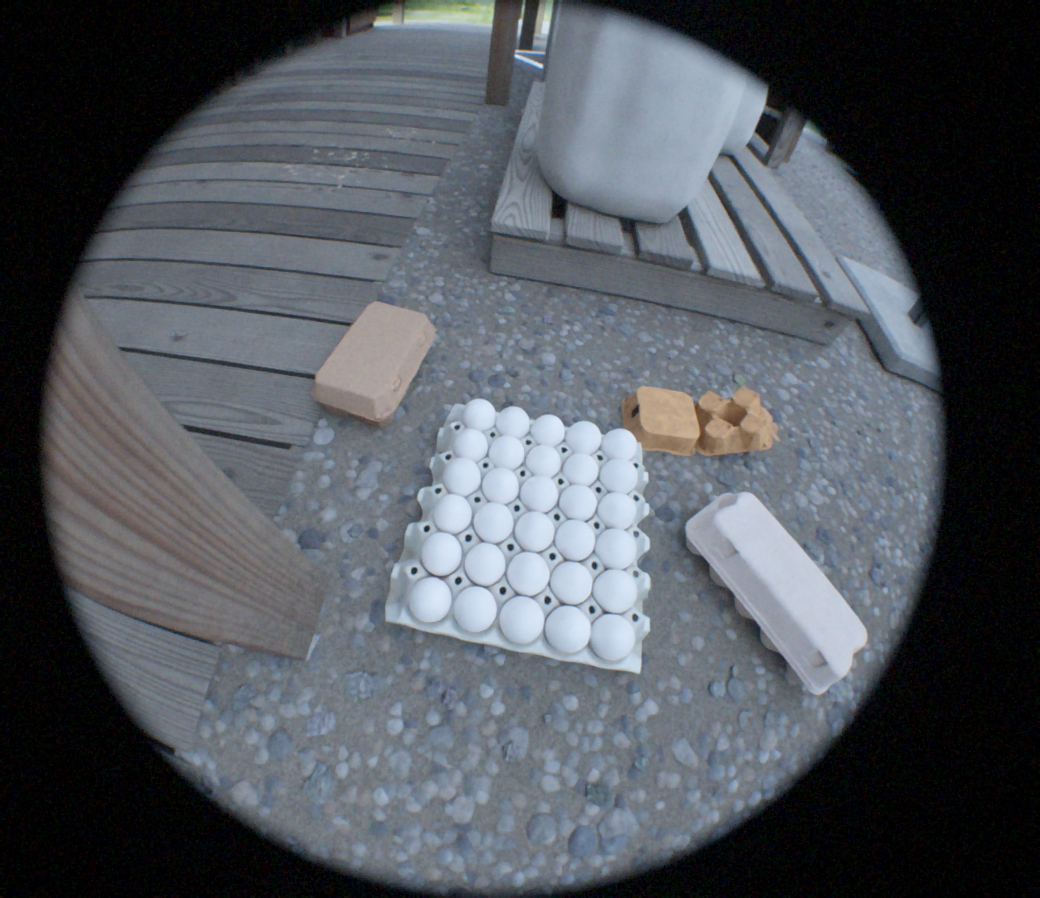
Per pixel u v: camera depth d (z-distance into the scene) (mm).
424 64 1775
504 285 759
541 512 466
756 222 806
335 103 1311
